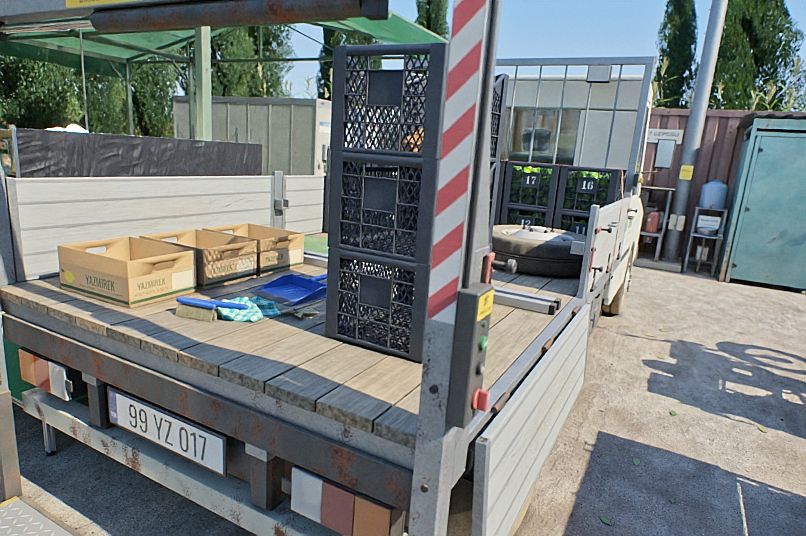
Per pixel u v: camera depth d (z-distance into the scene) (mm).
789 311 6056
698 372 4000
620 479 2555
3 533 1878
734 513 2363
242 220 2983
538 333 1872
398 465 1190
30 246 2024
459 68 870
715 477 2632
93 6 1293
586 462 2680
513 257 2804
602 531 2182
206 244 2453
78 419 1860
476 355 961
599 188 3284
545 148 4114
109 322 1664
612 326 4988
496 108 1732
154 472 1676
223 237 2391
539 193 3446
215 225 2815
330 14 996
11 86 11311
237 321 1761
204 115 3966
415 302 1488
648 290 6591
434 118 1364
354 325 1616
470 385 960
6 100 11927
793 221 6920
